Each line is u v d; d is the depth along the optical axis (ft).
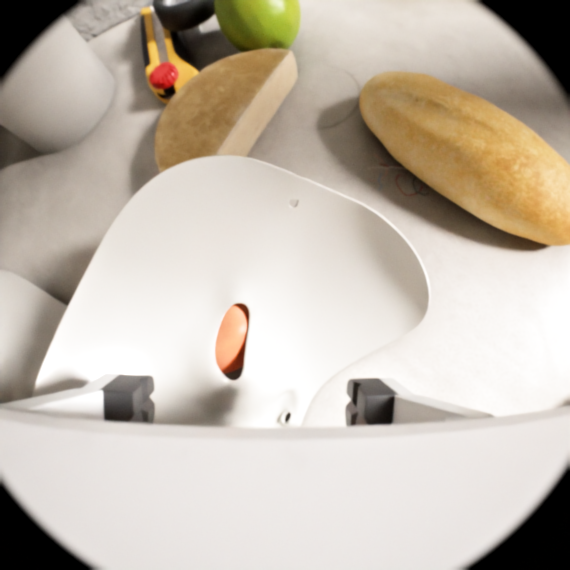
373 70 0.714
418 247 0.595
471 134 0.485
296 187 0.406
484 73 0.658
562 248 0.539
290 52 0.667
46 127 0.760
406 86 0.545
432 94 0.517
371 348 0.551
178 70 0.757
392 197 0.629
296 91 0.739
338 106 0.706
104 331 0.430
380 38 0.736
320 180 0.669
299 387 0.551
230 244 0.454
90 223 0.765
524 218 0.489
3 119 0.688
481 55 0.671
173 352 0.482
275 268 0.505
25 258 0.787
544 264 0.540
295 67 0.714
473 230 0.582
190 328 0.495
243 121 0.645
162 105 0.815
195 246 0.441
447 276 0.572
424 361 0.546
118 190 0.771
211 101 0.664
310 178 0.674
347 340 0.557
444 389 0.528
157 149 0.663
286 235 0.470
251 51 0.693
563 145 0.582
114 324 0.439
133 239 0.405
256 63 0.674
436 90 0.519
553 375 0.493
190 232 0.425
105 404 0.246
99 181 0.793
